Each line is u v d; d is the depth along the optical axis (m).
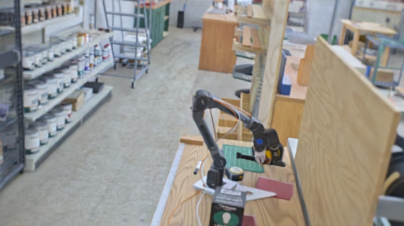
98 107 5.518
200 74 7.668
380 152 1.100
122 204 3.464
